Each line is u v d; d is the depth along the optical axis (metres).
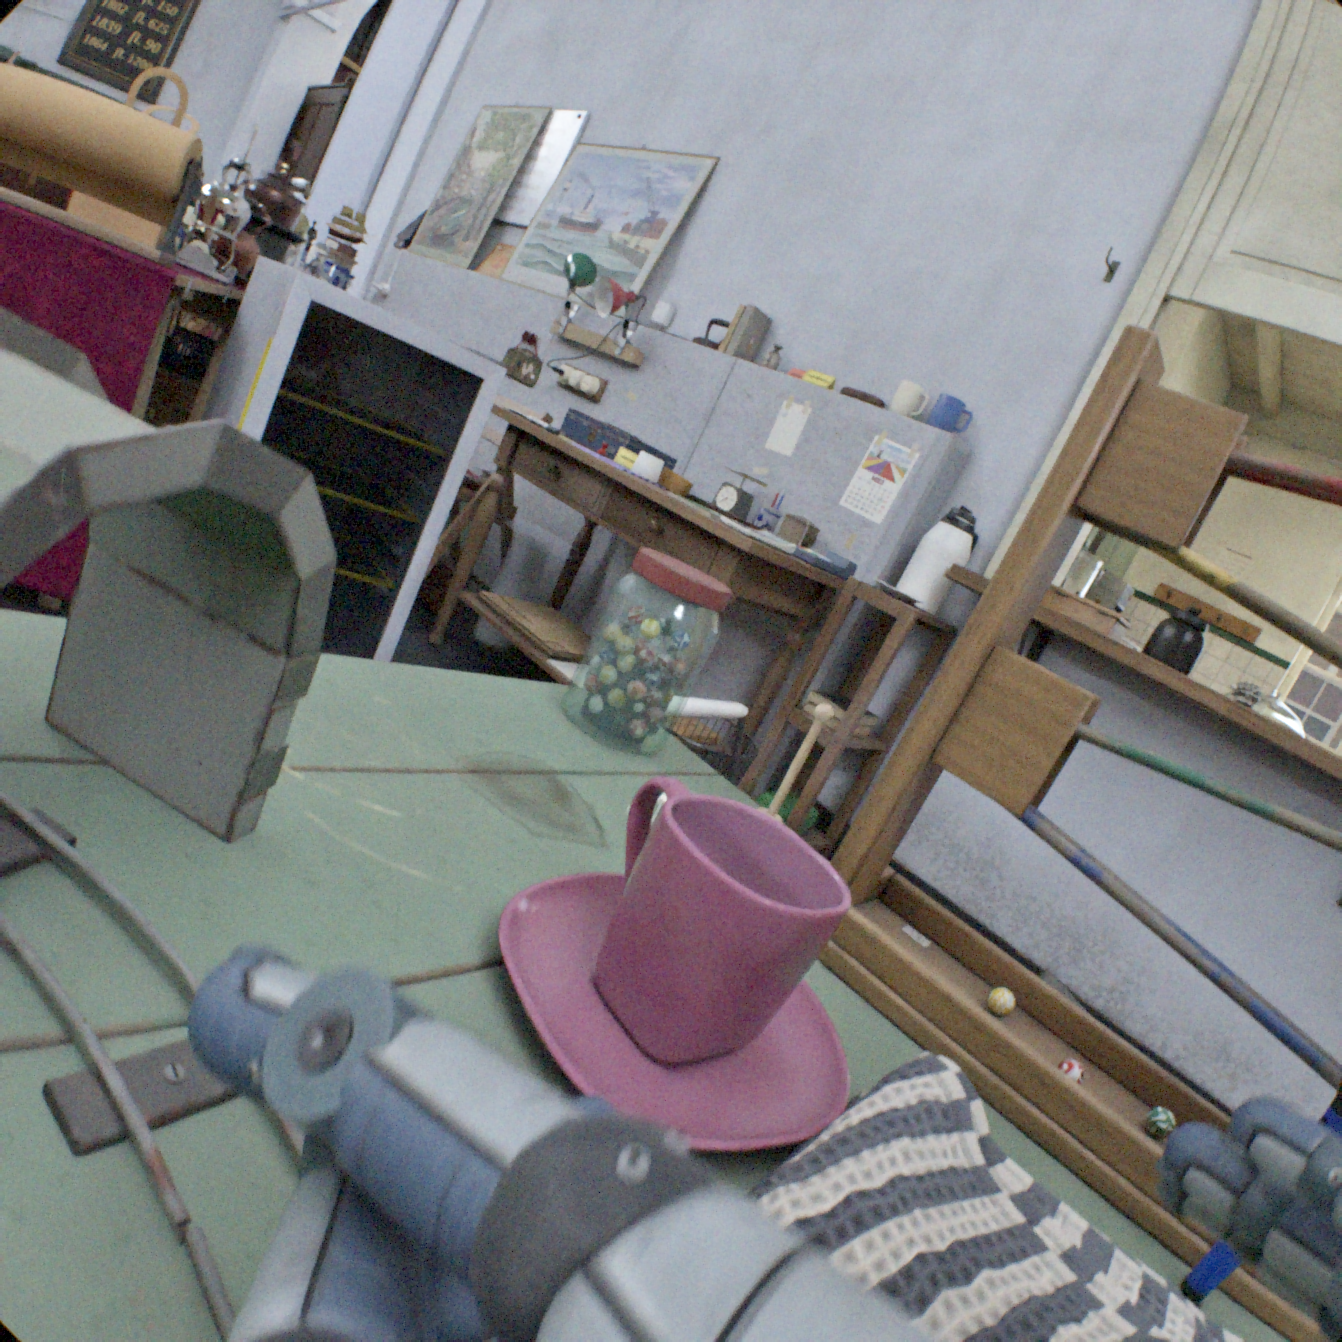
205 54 5.953
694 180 2.872
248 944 0.098
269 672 0.286
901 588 2.052
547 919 0.340
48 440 0.177
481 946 0.319
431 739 0.469
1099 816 1.859
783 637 2.316
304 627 0.284
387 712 0.475
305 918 0.286
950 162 2.262
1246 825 1.663
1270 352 4.035
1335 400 4.347
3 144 1.301
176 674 0.294
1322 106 1.607
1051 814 1.928
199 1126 0.194
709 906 0.274
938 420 2.111
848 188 2.476
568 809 0.467
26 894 0.230
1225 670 4.890
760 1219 0.059
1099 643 1.702
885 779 0.454
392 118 4.333
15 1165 0.158
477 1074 0.073
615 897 0.379
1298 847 1.594
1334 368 4.013
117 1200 0.165
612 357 2.890
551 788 0.483
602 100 3.296
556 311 3.120
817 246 2.529
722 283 2.761
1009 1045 0.374
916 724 0.447
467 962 0.307
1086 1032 0.437
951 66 2.284
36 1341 0.123
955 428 2.122
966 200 2.221
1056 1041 0.440
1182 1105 0.402
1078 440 0.407
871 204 2.418
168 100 5.958
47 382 0.202
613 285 2.622
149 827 0.288
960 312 2.205
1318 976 1.537
